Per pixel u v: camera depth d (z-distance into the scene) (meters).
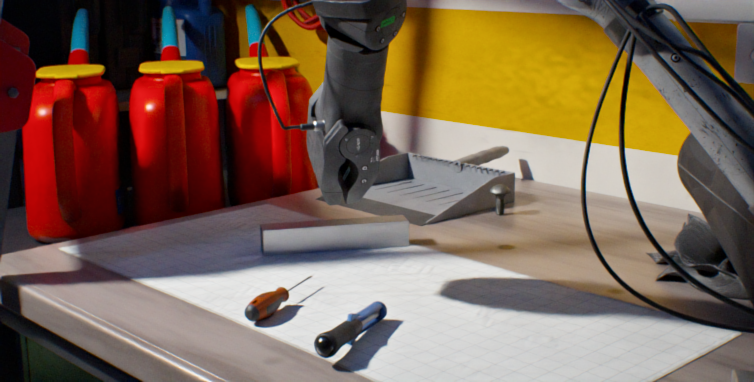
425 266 1.341
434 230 1.517
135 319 1.162
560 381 0.984
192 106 1.815
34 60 2.369
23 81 1.254
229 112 1.944
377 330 1.119
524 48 1.819
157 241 1.471
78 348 1.228
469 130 1.943
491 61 1.878
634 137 1.684
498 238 1.472
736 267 1.192
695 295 1.224
